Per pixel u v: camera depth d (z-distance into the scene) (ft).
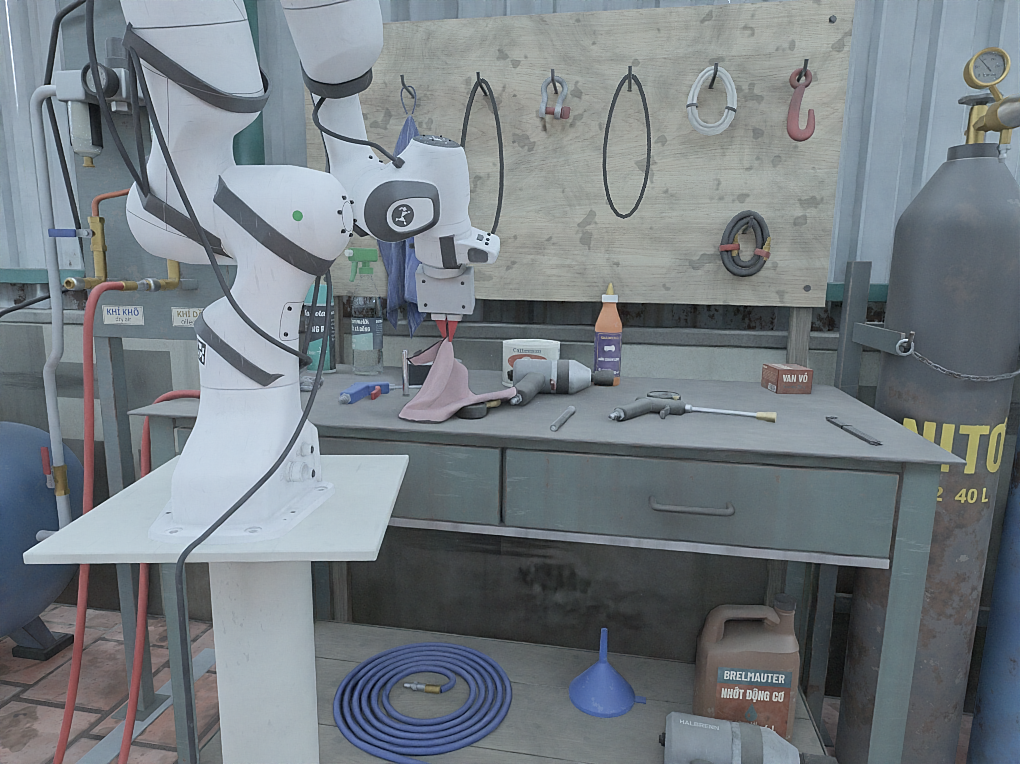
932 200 3.880
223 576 2.523
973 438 3.880
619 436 3.167
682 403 3.616
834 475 3.013
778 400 4.124
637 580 5.740
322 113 2.910
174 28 1.960
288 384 2.523
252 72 2.160
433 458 3.357
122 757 3.767
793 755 3.848
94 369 6.366
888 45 4.927
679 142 4.645
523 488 3.297
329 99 2.857
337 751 4.179
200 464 2.249
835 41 4.364
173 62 1.999
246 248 2.299
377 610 6.262
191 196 2.268
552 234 4.915
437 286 3.406
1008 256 3.697
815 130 4.477
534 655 5.253
